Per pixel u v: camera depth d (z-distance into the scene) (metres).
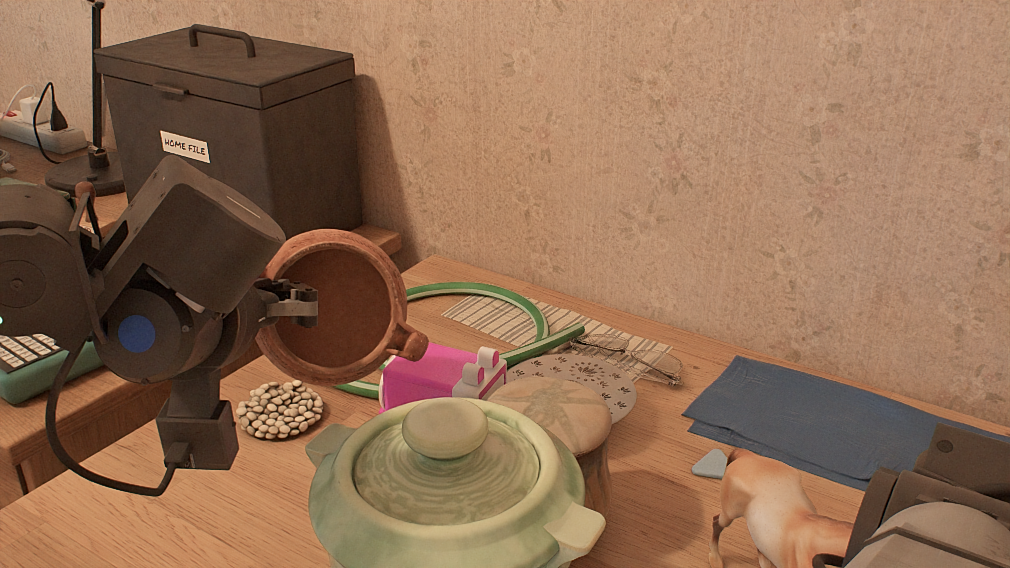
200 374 0.580
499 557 0.573
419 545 0.571
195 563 0.805
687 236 1.133
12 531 0.840
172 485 0.895
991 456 0.416
